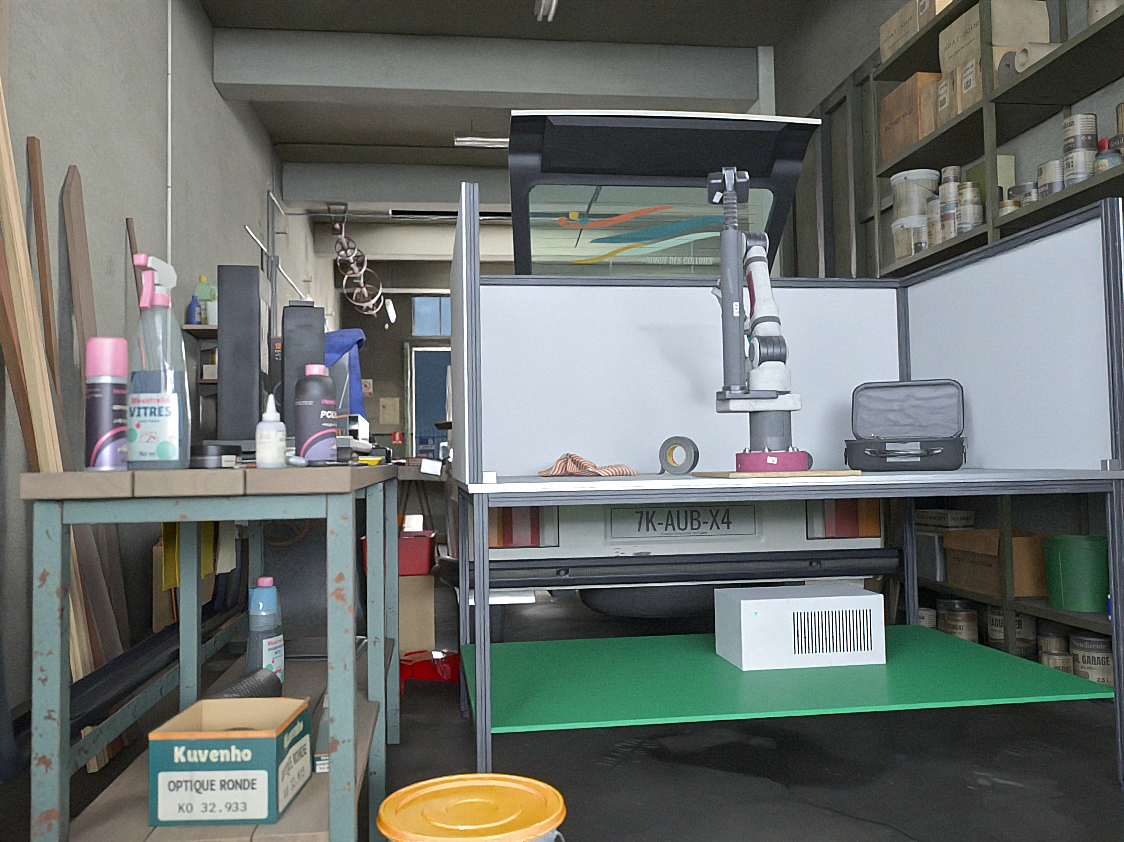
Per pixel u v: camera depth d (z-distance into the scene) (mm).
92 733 1505
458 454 2524
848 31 5593
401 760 2621
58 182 3727
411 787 1515
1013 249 2746
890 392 2982
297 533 3939
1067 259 2516
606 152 3595
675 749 2676
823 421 3310
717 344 3270
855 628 2660
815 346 3319
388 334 15042
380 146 8771
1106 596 3212
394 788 2396
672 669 2642
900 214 4333
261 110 7886
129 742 2788
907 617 3294
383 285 13929
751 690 2388
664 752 2651
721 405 2339
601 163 3636
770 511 3405
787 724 2906
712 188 2348
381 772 2051
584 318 3210
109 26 4335
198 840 1308
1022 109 3660
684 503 3379
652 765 2540
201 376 5953
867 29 5348
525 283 3158
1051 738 2716
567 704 2283
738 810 2205
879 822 2118
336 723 1331
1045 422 2613
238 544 2860
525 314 3183
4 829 2169
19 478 3349
